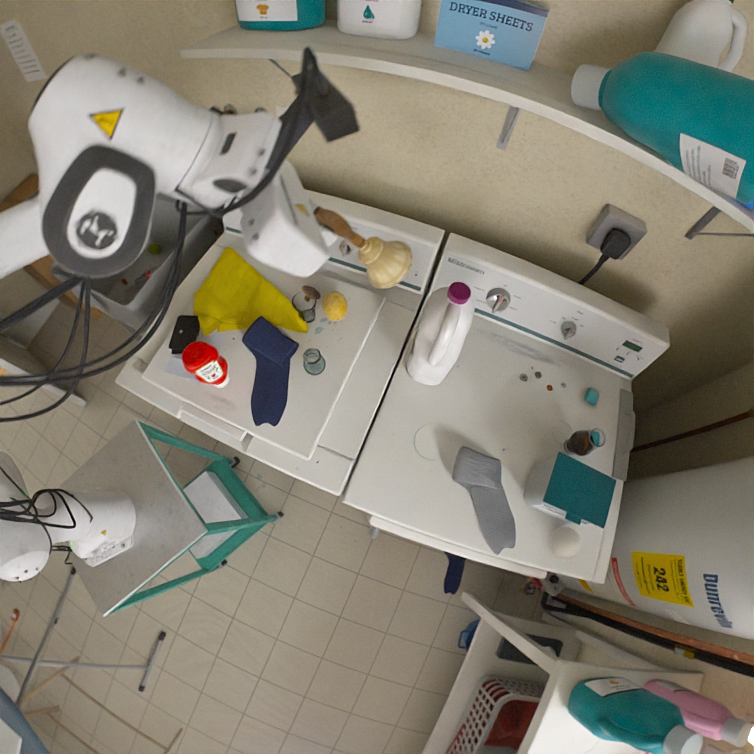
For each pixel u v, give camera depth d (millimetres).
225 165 221
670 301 810
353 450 725
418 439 745
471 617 1313
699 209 554
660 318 882
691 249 645
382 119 711
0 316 1421
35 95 825
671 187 553
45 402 1551
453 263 799
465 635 1236
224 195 254
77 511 494
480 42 413
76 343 1731
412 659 1218
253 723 1017
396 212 977
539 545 657
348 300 861
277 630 1235
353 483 695
